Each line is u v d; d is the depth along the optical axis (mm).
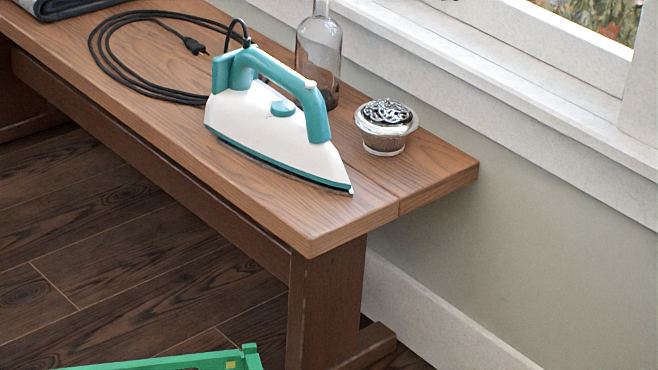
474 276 1937
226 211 2054
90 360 2039
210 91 1929
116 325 2119
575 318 1792
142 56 2018
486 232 1880
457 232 1933
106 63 1989
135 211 2419
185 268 2270
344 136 1835
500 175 1813
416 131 1860
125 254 2296
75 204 2427
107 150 2608
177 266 2274
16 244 2303
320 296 1885
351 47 1956
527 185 1777
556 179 1728
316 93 1673
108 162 2567
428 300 2026
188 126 1832
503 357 1926
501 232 1854
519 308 1880
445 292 2008
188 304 2180
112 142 2294
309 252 1615
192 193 2123
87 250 2300
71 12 2123
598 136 1584
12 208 2403
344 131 1847
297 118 1728
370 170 1757
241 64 1753
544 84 1695
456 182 1779
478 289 1940
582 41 1683
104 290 2200
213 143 1795
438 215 1955
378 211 1678
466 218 1905
